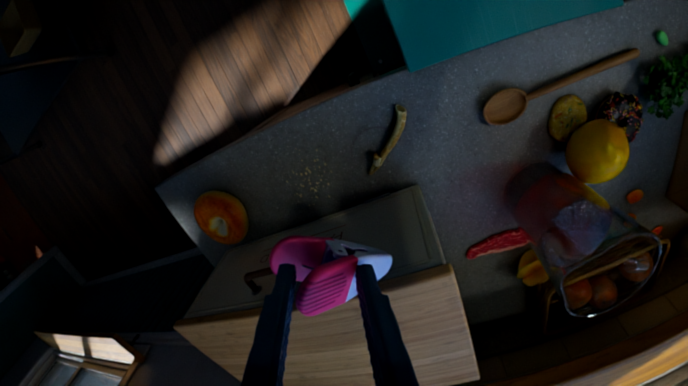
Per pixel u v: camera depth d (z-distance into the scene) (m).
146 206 1.726
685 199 0.297
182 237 1.831
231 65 1.194
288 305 0.135
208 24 1.099
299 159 0.404
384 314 0.129
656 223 0.378
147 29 1.118
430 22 0.274
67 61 0.922
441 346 0.284
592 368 0.271
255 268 0.395
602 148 0.256
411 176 0.398
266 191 0.440
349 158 0.394
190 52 1.172
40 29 0.882
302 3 1.030
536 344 0.488
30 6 0.802
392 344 0.110
